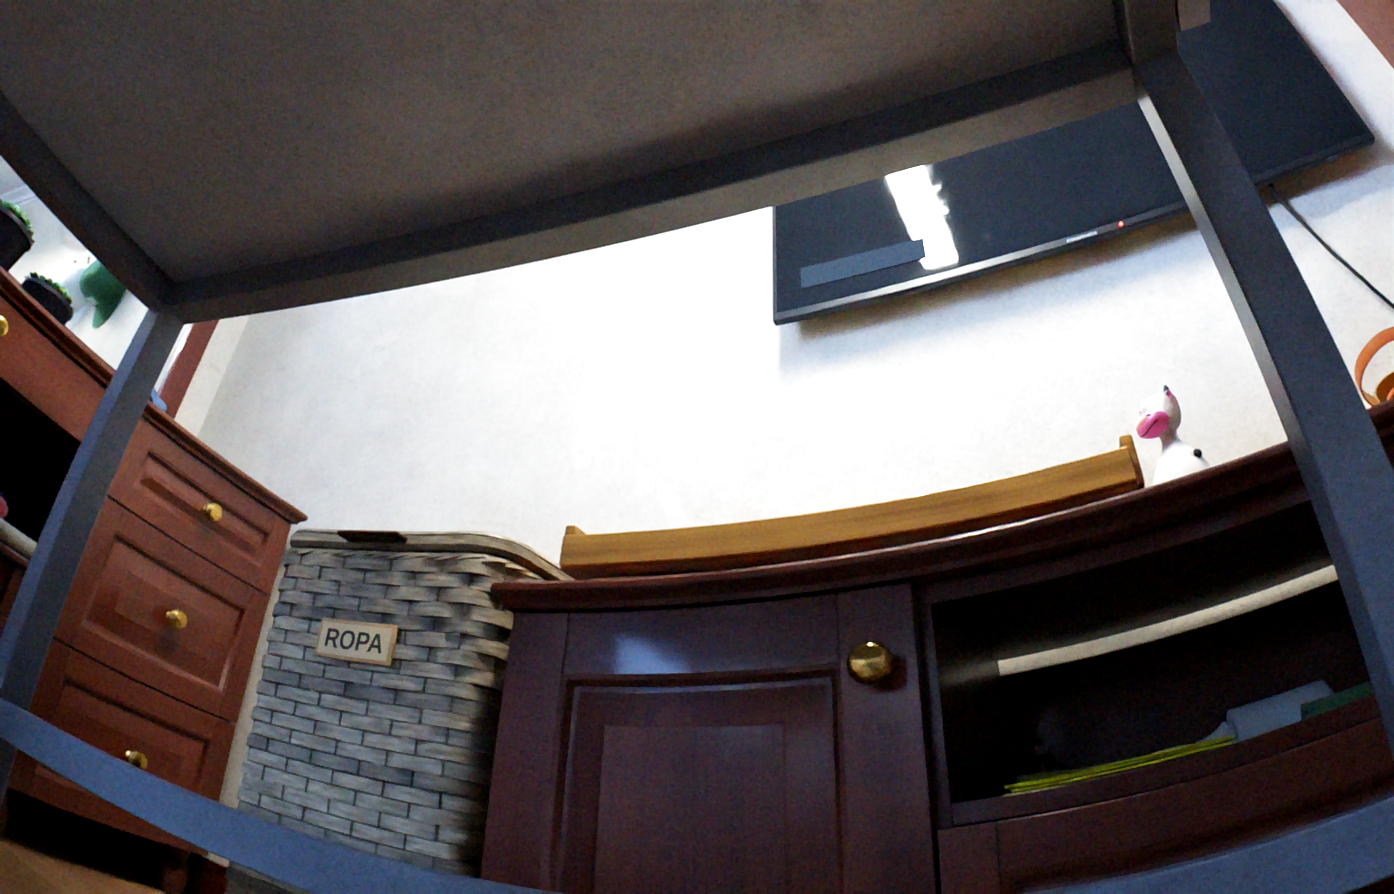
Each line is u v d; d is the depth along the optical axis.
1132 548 0.531
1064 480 0.605
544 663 0.579
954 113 0.723
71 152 0.809
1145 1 0.648
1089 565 0.534
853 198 1.395
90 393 0.921
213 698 0.849
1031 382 1.073
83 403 0.902
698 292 1.426
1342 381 0.408
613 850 0.428
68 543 0.623
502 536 0.718
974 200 1.297
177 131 0.783
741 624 0.570
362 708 0.574
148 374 0.840
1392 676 0.266
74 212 0.817
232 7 0.693
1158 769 0.388
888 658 0.491
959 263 1.212
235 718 0.861
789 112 0.762
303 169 0.808
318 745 0.542
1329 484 0.365
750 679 0.532
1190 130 0.608
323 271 0.853
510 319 1.520
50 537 0.612
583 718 0.534
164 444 1.012
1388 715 0.263
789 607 0.571
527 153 0.789
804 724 0.490
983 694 0.635
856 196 1.396
